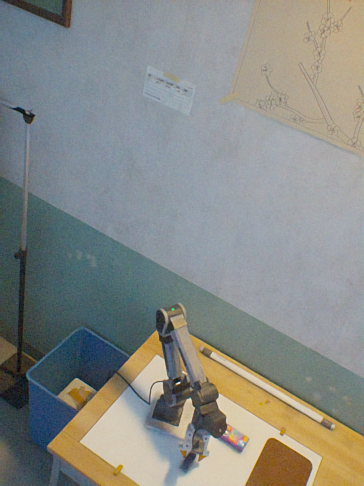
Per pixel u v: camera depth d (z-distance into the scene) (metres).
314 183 1.540
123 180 1.921
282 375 1.958
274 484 1.639
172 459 1.633
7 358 2.802
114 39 1.665
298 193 1.582
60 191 2.124
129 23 1.611
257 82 1.487
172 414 1.698
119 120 1.803
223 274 1.881
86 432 1.640
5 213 2.380
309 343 1.824
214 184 1.723
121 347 2.394
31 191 2.217
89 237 2.160
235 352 2.030
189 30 1.521
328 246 1.612
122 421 1.702
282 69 1.434
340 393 1.854
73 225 2.177
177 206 1.846
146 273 2.083
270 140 1.549
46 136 2.021
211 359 2.012
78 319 2.467
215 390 1.532
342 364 1.792
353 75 1.347
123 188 1.939
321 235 1.607
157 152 1.783
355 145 1.426
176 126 1.695
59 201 2.155
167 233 1.929
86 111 1.861
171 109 1.676
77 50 1.759
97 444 1.616
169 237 1.933
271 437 1.784
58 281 2.410
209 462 1.653
